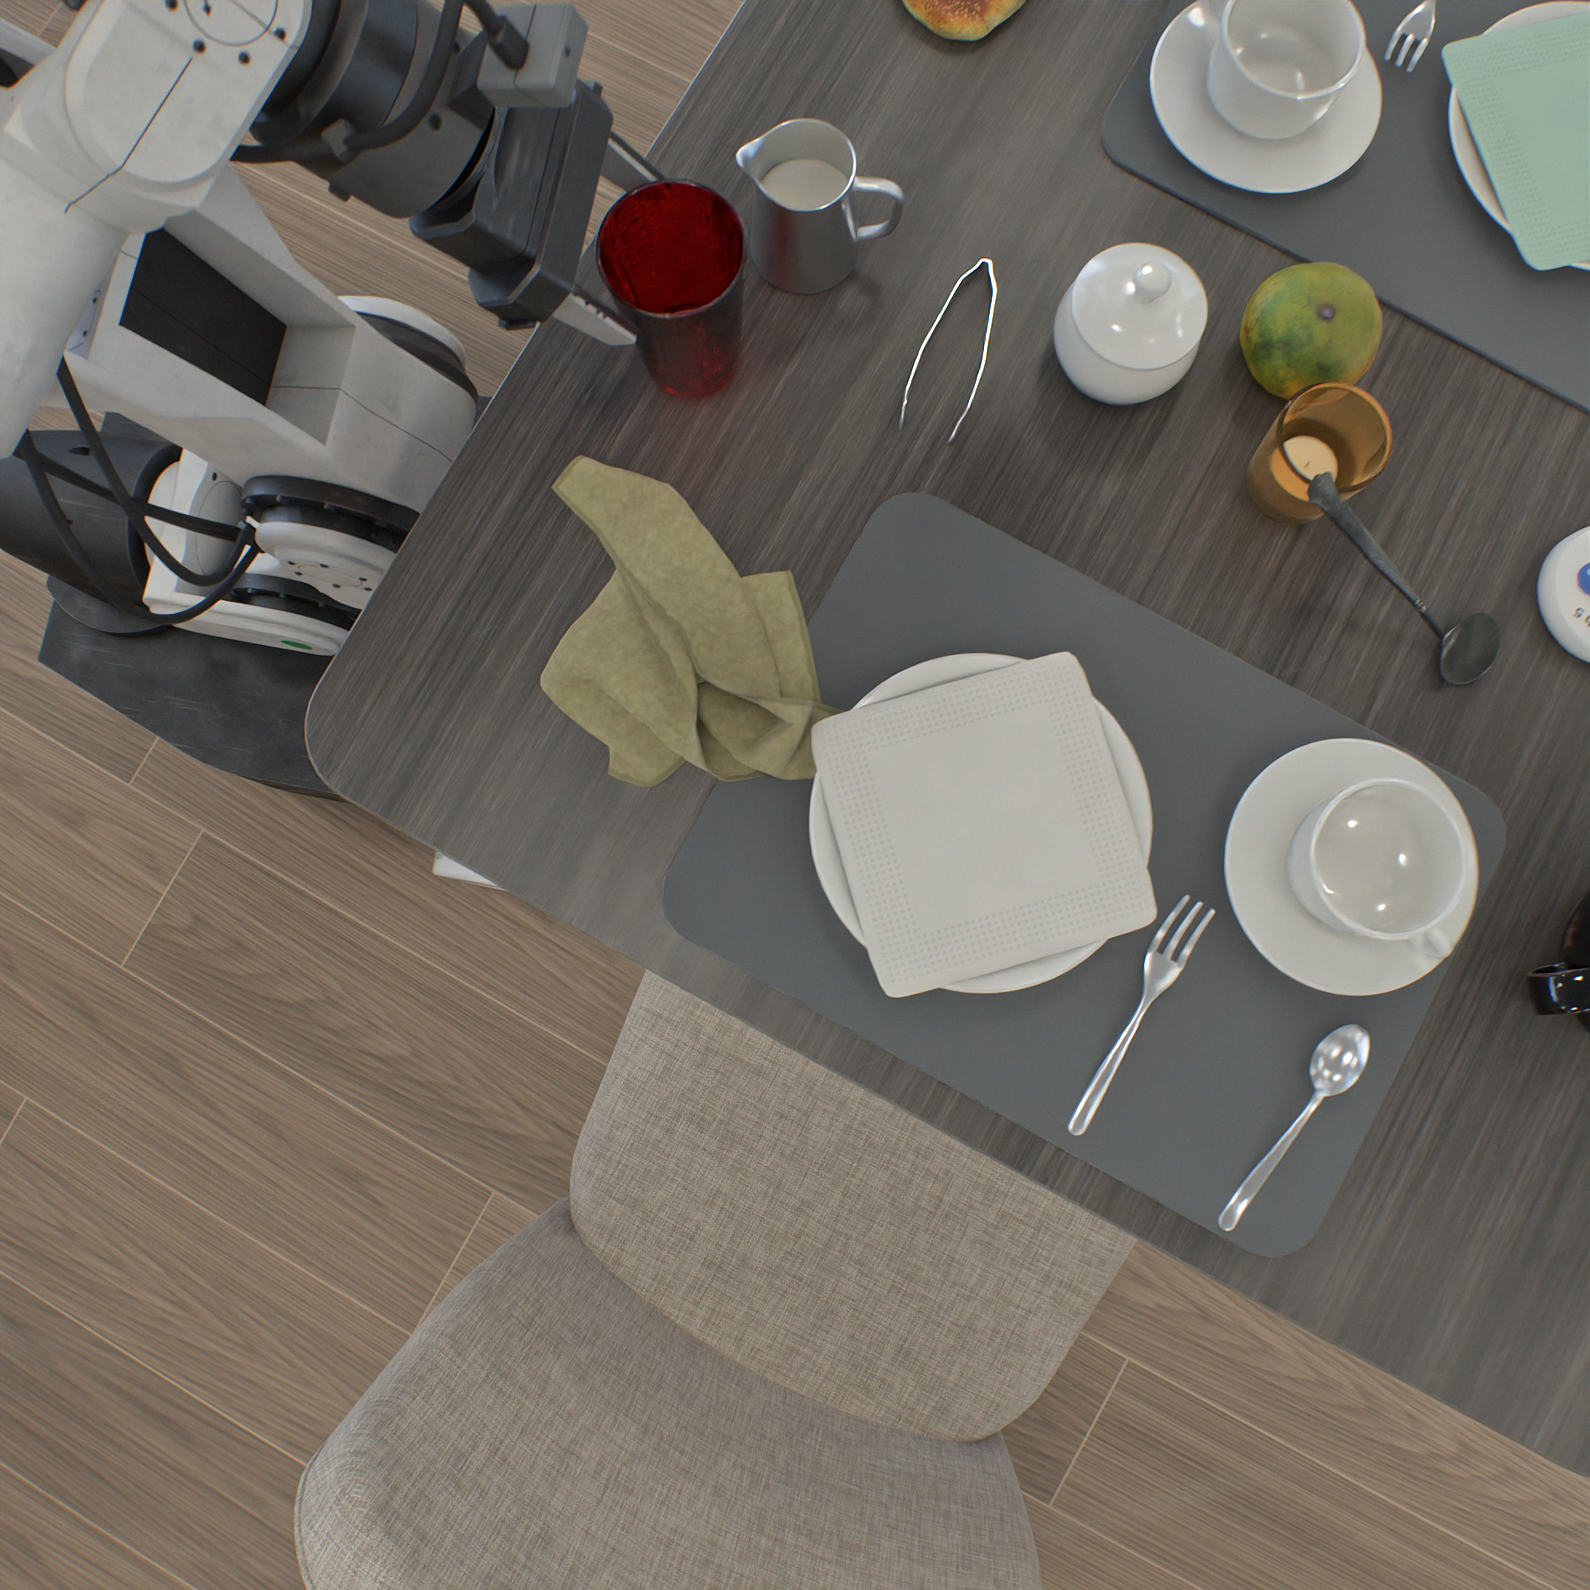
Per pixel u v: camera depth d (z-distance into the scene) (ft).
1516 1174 2.384
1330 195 2.620
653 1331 3.123
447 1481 2.296
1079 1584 4.592
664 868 2.459
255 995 4.863
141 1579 4.591
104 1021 4.851
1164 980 2.396
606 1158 3.298
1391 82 2.653
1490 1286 2.358
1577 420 2.572
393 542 2.975
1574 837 2.464
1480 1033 2.417
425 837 2.467
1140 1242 4.746
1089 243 2.619
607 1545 2.400
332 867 4.925
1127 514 2.546
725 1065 3.315
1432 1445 4.649
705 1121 3.297
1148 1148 2.379
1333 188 2.622
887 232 2.498
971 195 2.633
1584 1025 2.388
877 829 2.386
